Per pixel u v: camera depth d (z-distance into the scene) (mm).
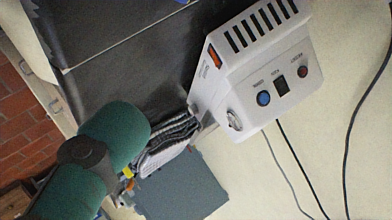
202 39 403
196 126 724
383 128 524
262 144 875
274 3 363
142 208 1628
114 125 101
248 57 367
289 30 373
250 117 403
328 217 781
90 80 311
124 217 3772
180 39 359
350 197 700
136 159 722
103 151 96
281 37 380
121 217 3762
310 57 404
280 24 366
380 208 643
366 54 471
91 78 309
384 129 523
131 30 275
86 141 98
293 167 816
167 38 335
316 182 772
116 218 3746
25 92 1748
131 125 104
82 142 98
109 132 99
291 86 407
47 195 86
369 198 652
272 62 393
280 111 412
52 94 1101
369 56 469
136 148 108
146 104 507
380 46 447
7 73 1506
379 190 616
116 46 284
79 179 90
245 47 361
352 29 466
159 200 1300
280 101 408
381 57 455
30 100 1856
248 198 1198
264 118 408
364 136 566
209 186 1360
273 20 364
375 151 566
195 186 1342
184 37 361
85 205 91
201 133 534
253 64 386
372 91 500
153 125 683
